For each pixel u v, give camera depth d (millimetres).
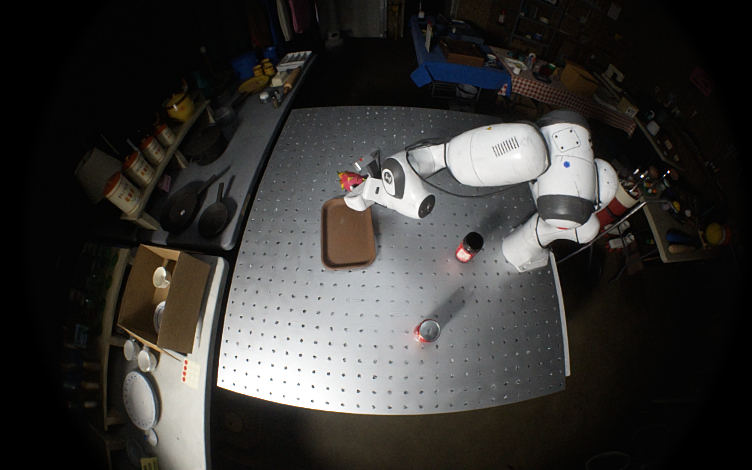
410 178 572
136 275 641
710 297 1287
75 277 657
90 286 669
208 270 772
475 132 368
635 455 663
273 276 820
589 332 1351
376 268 842
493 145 332
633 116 1550
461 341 728
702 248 819
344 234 896
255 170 1040
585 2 1887
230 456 879
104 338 495
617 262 1610
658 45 1641
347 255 859
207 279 791
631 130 1634
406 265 848
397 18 3222
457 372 681
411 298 795
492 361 692
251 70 1499
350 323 755
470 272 837
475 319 760
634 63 2464
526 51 3230
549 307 769
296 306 774
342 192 987
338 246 874
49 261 751
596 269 1383
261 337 718
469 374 676
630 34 2099
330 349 714
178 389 580
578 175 288
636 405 984
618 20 1994
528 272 835
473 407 624
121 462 314
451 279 826
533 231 690
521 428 1088
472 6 2838
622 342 1275
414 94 2552
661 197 1069
